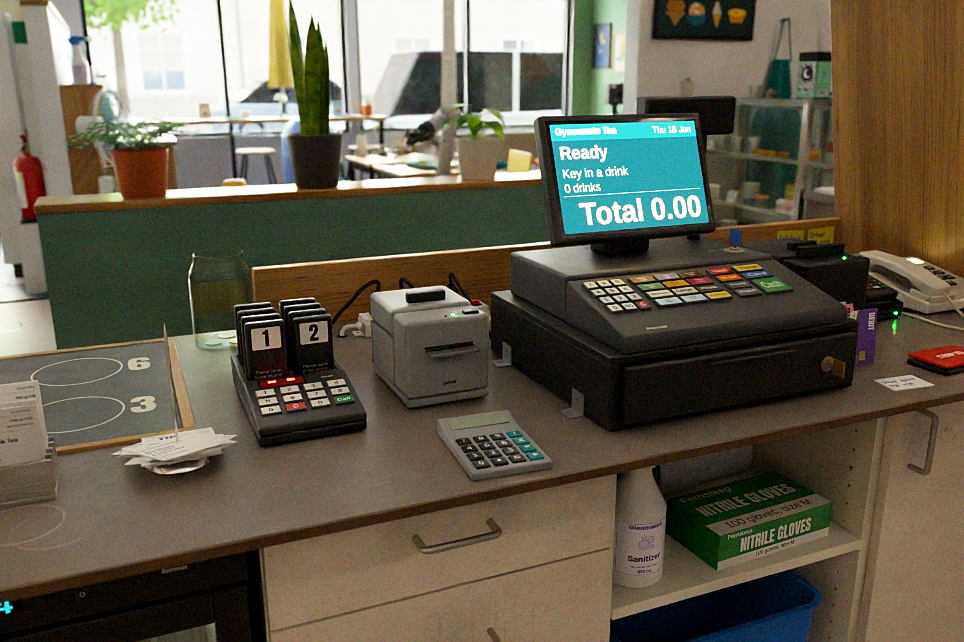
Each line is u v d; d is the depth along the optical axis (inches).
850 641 55.59
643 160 49.39
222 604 36.73
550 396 45.60
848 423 43.00
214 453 36.60
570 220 47.24
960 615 58.49
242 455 38.56
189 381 48.03
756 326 42.93
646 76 168.43
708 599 63.30
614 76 350.36
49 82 185.64
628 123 49.23
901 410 44.37
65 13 284.19
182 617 36.15
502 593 42.09
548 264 47.53
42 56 183.86
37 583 28.90
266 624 38.18
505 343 50.83
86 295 93.94
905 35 64.84
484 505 40.30
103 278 94.18
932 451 50.40
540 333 46.39
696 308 43.36
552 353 45.32
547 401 44.89
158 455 35.93
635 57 167.22
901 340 55.10
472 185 108.78
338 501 34.34
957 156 63.68
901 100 66.82
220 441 37.31
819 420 42.29
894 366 50.15
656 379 40.38
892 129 68.37
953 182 64.62
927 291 60.72
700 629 63.72
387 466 37.43
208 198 96.32
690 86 162.92
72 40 188.31
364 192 103.37
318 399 41.43
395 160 249.27
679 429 41.27
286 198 99.81
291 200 100.22
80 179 193.67
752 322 42.86
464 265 62.29
